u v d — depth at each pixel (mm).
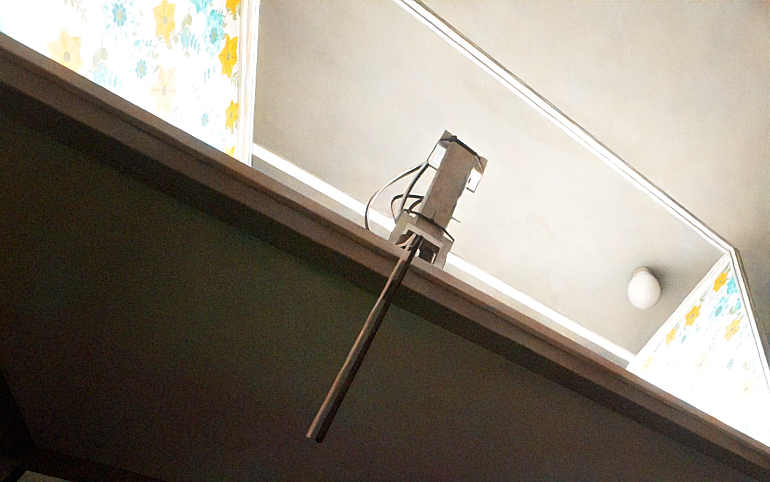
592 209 2039
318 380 875
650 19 1569
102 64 880
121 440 1005
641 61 1653
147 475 1101
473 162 917
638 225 2093
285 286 727
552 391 898
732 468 1087
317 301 748
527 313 2440
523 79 1691
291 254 646
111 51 887
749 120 1789
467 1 1535
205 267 703
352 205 1603
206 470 1087
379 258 681
